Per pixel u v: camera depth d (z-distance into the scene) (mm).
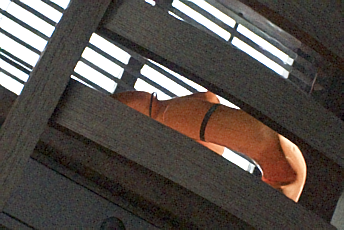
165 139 821
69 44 802
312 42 906
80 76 2534
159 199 1086
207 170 827
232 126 1485
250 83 862
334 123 905
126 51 2657
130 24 837
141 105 1711
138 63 2800
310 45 913
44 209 1054
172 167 814
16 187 1045
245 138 1462
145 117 822
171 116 1578
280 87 878
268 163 1467
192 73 842
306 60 2909
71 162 1064
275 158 1458
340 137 905
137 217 1108
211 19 2828
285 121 870
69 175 1083
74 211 1071
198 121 1532
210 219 1112
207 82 846
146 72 2606
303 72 3093
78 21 810
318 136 889
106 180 1073
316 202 2918
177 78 2664
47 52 792
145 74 2603
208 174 826
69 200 1072
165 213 1099
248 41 2856
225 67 856
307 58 3125
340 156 898
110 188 1094
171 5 2723
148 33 840
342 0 933
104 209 1090
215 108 1529
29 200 1048
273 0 886
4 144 761
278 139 1447
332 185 2968
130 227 1099
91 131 799
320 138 890
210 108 1534
